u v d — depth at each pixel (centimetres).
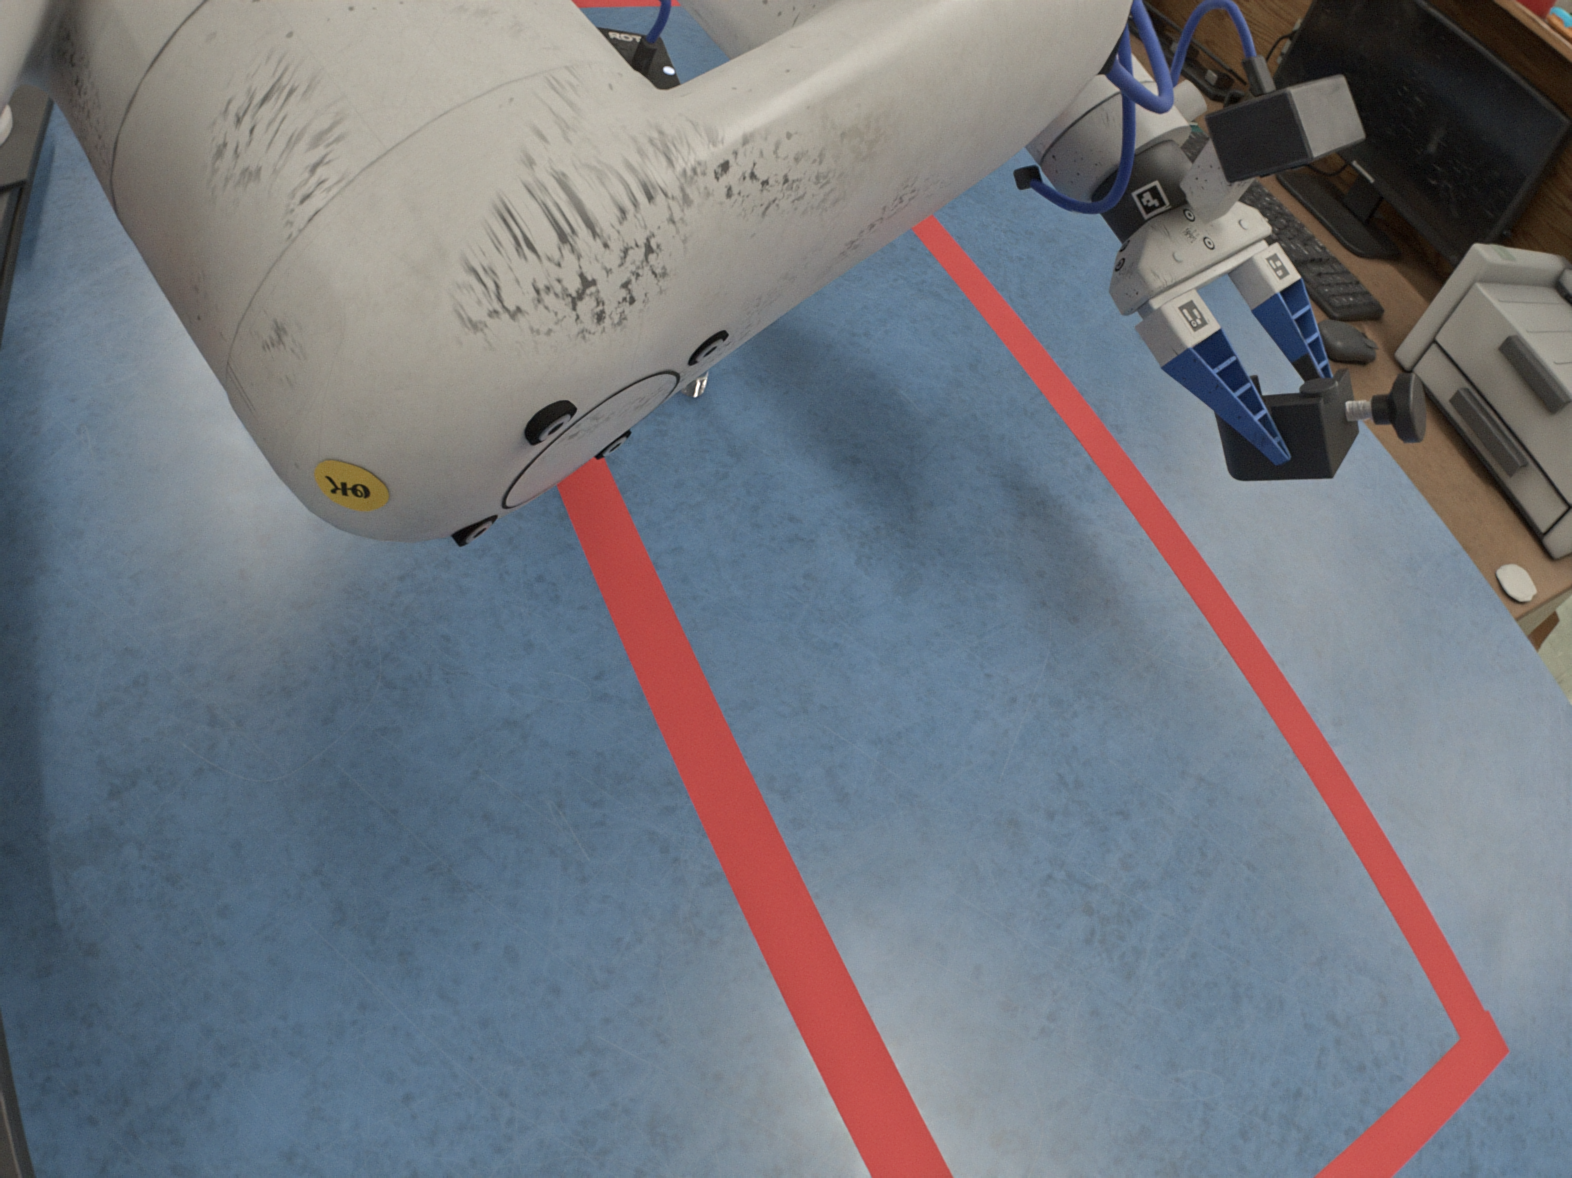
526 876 41.7
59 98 13.1
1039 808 49.5
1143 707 54.9
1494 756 59.8
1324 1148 41.1
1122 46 32.6
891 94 13.7
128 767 39.3
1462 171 123.3
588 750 45.9
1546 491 103.4
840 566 55.8
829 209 14.6
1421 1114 42.9
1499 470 109.3
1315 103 36.0
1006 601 57.1
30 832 36.1
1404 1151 41.5
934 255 76.7
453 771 43.6
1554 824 57.5
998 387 68.5
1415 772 57.1
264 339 12.1
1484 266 104.8
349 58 11.3
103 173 12.9
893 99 13.8
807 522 57.1
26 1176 27.1
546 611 49.7
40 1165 28.3
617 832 43.9
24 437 47.6
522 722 45.9
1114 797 50.9
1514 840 55.7
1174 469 68.2
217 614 45.0
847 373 65.6
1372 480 74.7
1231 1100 42.0
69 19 11.7
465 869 41.1
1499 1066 45.4
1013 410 67.4
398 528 14.3
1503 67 111.0
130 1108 31.1
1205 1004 44.9
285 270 11.6
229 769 40.8
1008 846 47.9
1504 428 107.5
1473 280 106.8
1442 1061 45.0
